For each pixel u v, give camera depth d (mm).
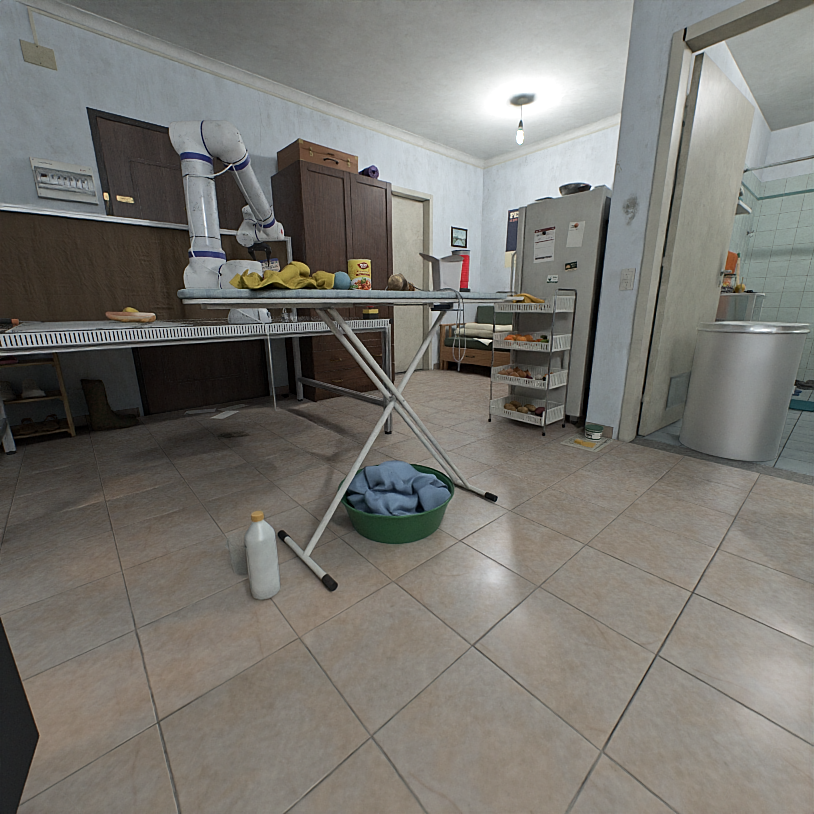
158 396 3046
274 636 981
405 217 4440
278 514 1558
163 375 3042
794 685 843
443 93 3331
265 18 2445
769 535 1385
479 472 1930
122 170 2657
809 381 3791
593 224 2318
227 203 3112
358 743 740
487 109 3611
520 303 2409
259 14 2411
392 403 1386
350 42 2675
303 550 1327
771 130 3767
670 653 923
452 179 4664
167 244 2595
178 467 2028
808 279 3778
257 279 987
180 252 2652
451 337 4921
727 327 1976
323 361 3343
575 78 3129
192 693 838
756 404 1961
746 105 2366
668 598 1095
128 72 2587
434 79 3123
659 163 1970
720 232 2518
